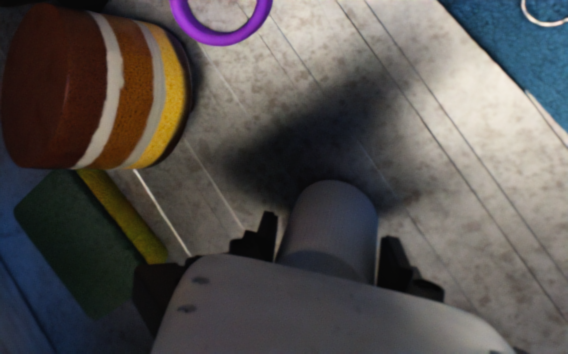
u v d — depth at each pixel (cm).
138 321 36.4
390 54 26.1
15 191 39.4
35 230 34.8
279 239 30.6
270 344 12.5
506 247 25.5
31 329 39.9
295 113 28.9
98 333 38.2
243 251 20.6
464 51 24.8
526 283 25.3
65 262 34.1
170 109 25.8
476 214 25.8
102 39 24.5
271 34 28.6
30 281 40.4
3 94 29.0
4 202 40.1
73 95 22.7
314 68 28.0
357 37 26.8
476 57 24.6
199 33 28.9
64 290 39.0
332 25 27.2
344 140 27.9
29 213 34.8
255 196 30.8
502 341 14.5
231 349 12.3
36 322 40.5
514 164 24.7
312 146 28.8
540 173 24.3
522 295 25.5
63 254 34.1
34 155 24.3
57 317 39.8
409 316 14.9
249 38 29.3
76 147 23.9
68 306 39.1
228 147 31.0
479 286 26.3
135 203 34.7
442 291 18.8
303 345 12.6
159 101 25.4
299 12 27.8
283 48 28.4
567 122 23.4
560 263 24.6
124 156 25.8
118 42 25.1
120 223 32.8
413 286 19.0
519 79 23.9
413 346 13.2
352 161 27.9
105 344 38.1
